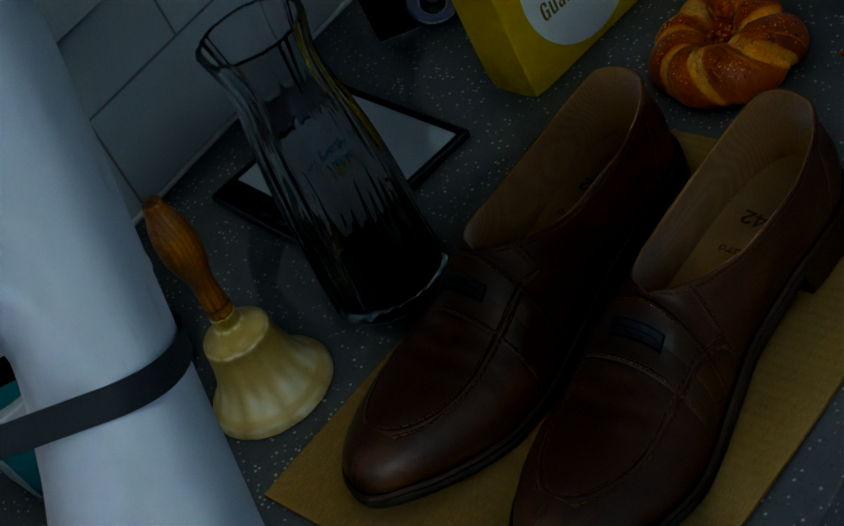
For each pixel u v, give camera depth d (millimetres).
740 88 927
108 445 236
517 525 733
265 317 896
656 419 730
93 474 239
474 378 805
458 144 1031
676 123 960
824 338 778
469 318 816
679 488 726
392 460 796
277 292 999
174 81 1133
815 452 732
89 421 231
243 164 1129
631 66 1023
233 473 258
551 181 901
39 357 234
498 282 811
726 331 753
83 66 1070
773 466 733
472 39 1041
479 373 806
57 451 245
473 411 800
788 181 834
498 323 810
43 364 235
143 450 236
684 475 727
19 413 868
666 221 794
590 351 768
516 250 815
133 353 234
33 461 896
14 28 225
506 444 806
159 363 237
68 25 1024
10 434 232
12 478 944
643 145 858
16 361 247
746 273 756
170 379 238
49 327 230
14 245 224
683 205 804
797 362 774
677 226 806
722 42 975
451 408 801
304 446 883
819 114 911
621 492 717
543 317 815
